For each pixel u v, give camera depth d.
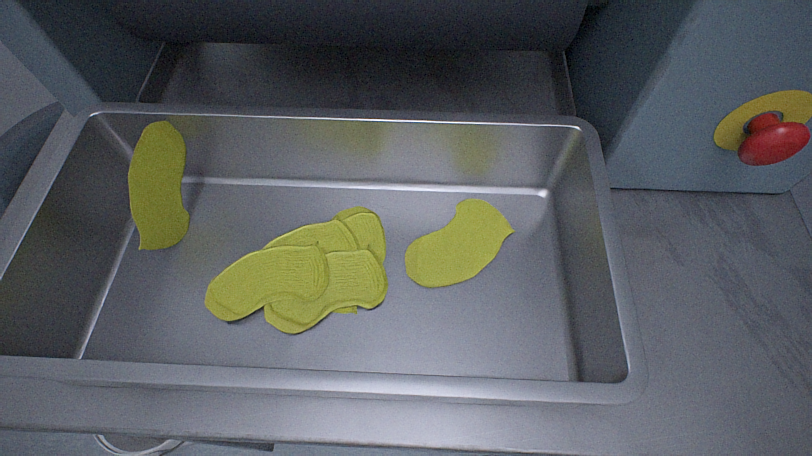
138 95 0.406
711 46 0.256
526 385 0.228
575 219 0.321
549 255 0.353
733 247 0.361
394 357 0.314
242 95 0.443
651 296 0.340
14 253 0.267
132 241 0.361
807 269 0.351
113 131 0.341
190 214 0.374
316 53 0.474
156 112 0.322
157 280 0.344
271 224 0.369
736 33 0.248
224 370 0.232
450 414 0.299
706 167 0.353
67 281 0.308
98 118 0.327
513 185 0.381
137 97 0.405
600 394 0.225
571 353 0.314
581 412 0.300
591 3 0.356
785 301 0.338
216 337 0.322
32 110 0.812
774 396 0.304
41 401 0.305
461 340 0.320
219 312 0.326
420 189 0.385
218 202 0.380
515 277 0.344
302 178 0.386
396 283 0.342
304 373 0.231
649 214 0.376
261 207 0.377
